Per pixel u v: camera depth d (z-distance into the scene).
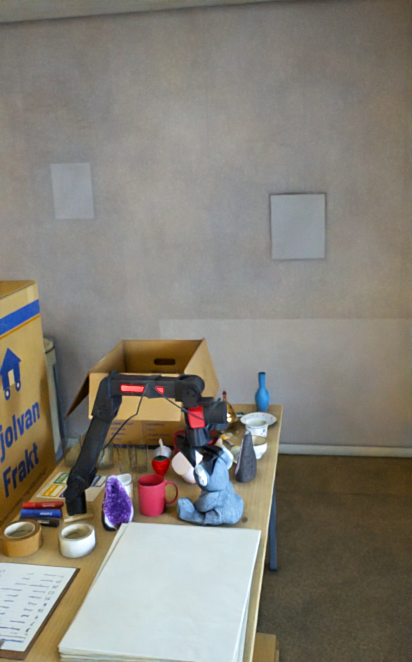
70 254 3.958
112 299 3.988
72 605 1.571
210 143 3.671
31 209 3.925
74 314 4.050
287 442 4.045
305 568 2.926
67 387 4.181
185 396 1.765
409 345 3.781
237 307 3.881
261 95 3.566
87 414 4.207
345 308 3.785
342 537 3.149
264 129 3.608
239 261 3.811
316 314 3.819
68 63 3.681
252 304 3.863
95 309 4.021
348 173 3.598
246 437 2.123
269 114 3.584
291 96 3.544
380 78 3.455
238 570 1.630
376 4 3.371
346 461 3.921
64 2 3.275
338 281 3.752
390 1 3.358
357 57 3.447
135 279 3.934
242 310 3.881
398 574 2.857
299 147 3.603
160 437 2.380
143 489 1.929
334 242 3.701
